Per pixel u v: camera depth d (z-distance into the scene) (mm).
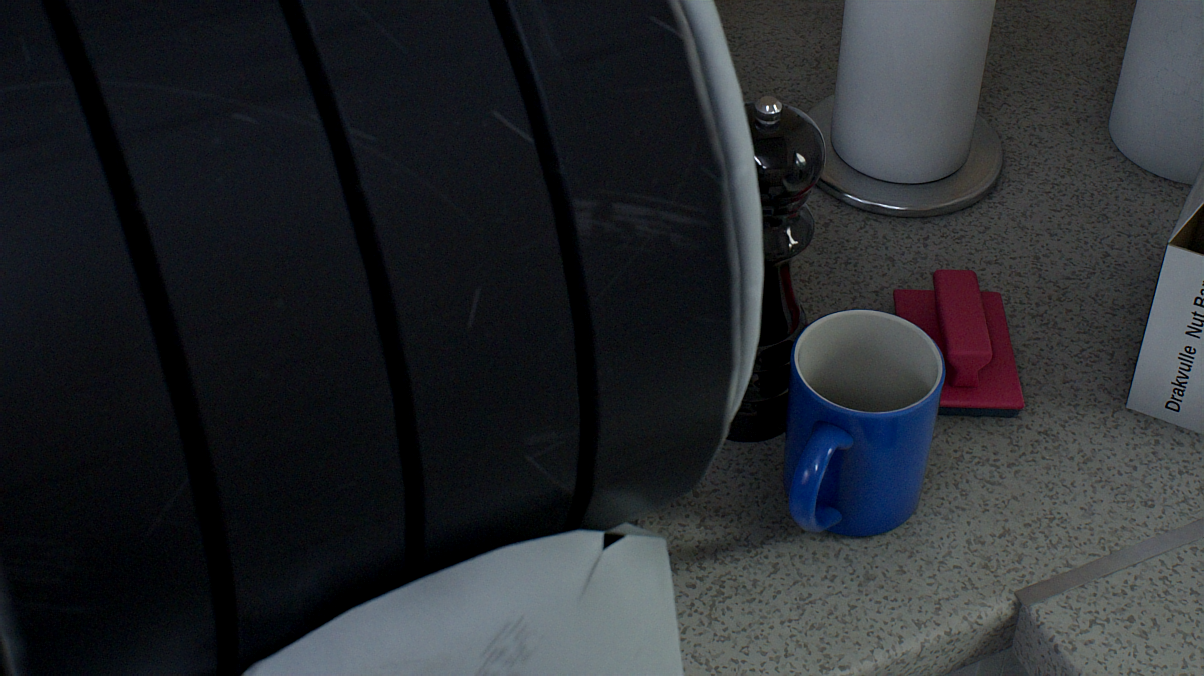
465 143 172
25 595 162
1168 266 996
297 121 166
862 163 1202
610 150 178
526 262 175
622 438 191
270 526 172
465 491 183
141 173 160
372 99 169
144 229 160
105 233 158
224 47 165
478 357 175
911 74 1147
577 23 178
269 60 166
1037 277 1150
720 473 1010
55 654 167
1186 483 1020
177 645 175
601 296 180
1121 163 1246
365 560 182
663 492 207
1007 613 950
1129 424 1053
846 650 922
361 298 168
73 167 158
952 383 1049
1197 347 1017
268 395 166
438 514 183
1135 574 969
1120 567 970
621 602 200
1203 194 976
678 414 193
